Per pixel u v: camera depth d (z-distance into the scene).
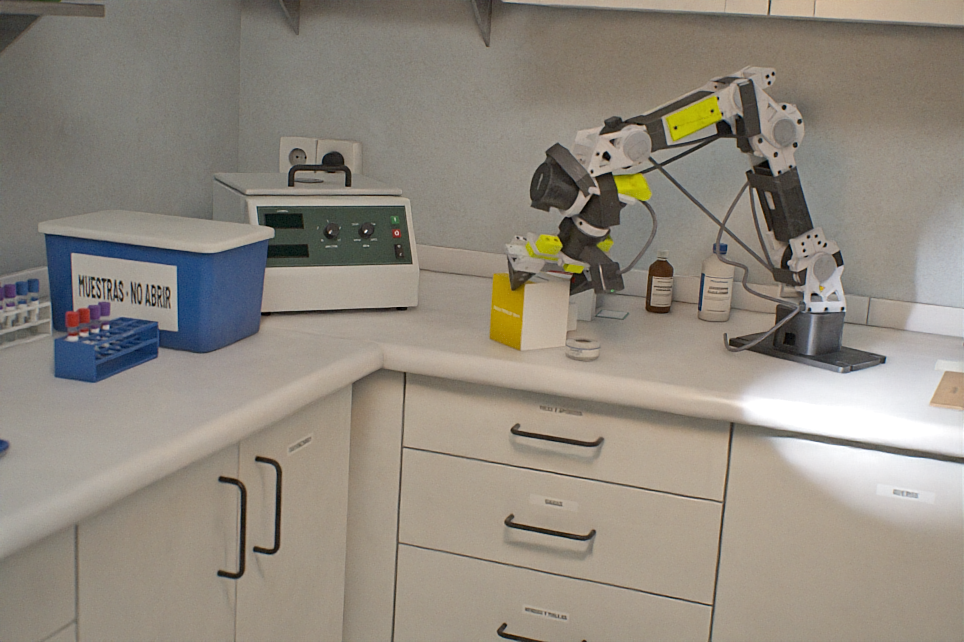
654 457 1.933
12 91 2.091
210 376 1.786
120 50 2.335
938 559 1.816
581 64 2.460
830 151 2.332
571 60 2.466
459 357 1.979
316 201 2.197
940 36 2.235
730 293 2.299
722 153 2.399
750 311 2.410
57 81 2.188
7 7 1.734
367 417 2.089
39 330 1.952
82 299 1.944
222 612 1.732
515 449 2.009
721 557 1.925
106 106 2.318
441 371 1.985
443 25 2.541
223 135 2.686
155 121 2.460
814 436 1.845
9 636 1.332
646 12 2.401
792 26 2.316
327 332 2.070
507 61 2.509
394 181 2.636
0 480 1.360
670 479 1.931
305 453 1.898
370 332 2.086
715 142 2.399
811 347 2.051
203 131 2.616
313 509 1.947
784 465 1.867
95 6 1.902
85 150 2.280
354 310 2.235
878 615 1.859
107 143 2.334
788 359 2.056
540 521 2.016
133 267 1.901
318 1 2.624
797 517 1.874
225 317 1.928
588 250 1.934
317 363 1.883
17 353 1.846
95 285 1.931
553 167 1.863
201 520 1.652
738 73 1.982
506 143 2.540
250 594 1.798
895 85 2.274
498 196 2.565
